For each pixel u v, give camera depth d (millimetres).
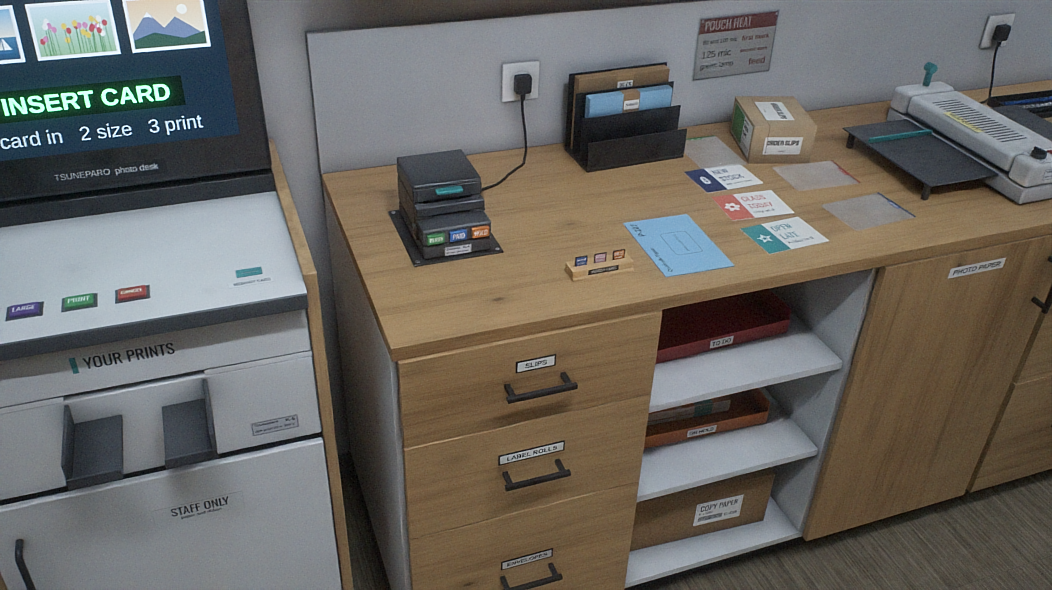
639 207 1894
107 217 1621
